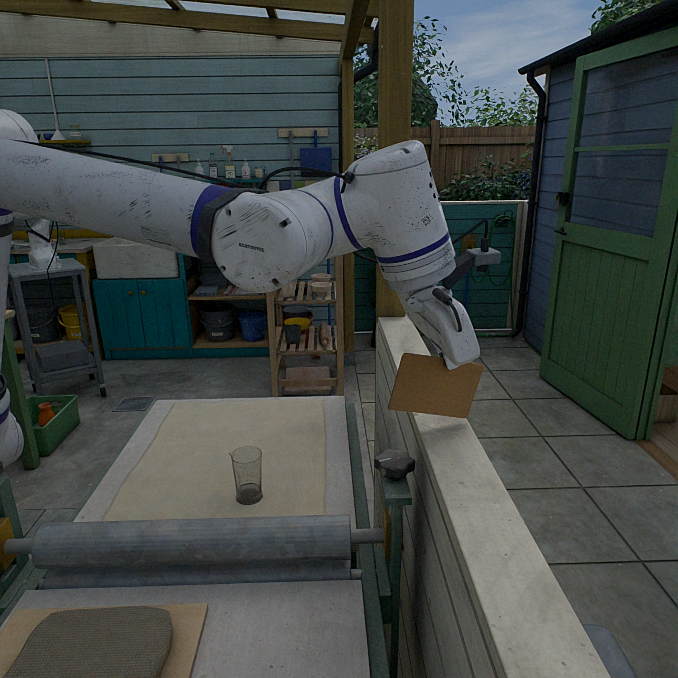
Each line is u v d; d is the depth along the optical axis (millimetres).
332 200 647
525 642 440
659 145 2450
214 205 543
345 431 1195
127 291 3851
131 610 683
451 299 636
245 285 548
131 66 3902
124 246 3766
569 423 2990
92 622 666
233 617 712
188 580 786
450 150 6430
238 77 3945
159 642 637
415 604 851
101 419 3109
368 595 770
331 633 686
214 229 539
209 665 644
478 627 487
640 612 1745
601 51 2787
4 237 884
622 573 1909
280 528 771
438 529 658
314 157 4087
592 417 3055
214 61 3906
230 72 3933
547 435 2864
